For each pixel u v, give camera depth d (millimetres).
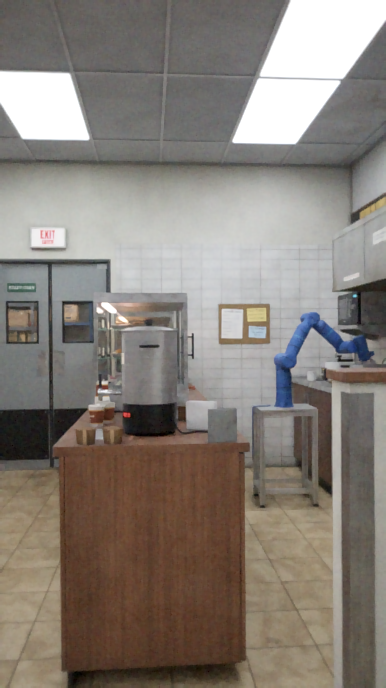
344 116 4373
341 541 1061
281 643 2321
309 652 2252
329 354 5608
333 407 1107
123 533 2012
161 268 5475
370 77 3732
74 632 2002
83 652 2005
